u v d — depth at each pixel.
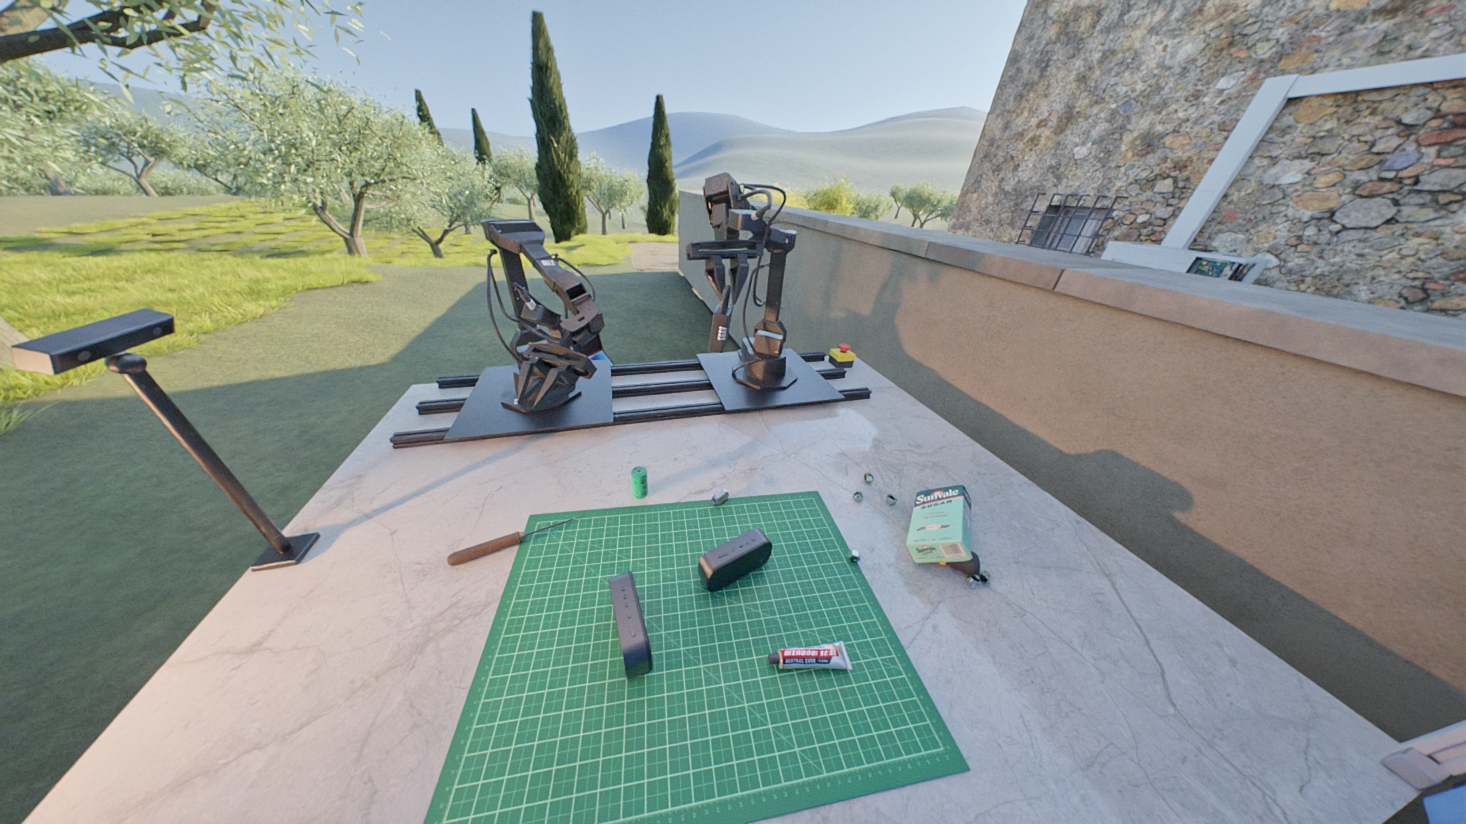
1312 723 0.486
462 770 0.404
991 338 1.207
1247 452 0.727
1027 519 0.770
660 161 15.601
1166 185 3.645
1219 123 3.304
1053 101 4.496
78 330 0.398
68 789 0.379
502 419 0.916
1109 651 0.551
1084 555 0.699
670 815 0.383
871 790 0.407
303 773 0.397
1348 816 0.412
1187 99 3.471
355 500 0.719
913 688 0.494
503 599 0.566
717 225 0.676
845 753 0.433
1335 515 0.642
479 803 0.383
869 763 0.427
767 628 0.550
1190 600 0.630
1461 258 2.409
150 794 0.379
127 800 0.374
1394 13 2.547
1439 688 0.570
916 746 0.442
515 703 0.457
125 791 0.379
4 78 13.117
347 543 0.638
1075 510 1.018
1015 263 1.097
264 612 0.535
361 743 0.420
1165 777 0.432
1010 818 0.397
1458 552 0.548
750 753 0.428
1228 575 0.764
